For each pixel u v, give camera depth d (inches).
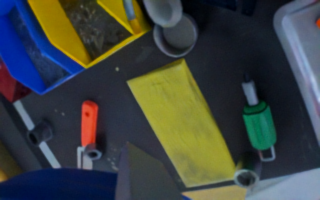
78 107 18.22
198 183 16.49
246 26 11.44
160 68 14.18
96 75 16.29
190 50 13.08
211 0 11.53
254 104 11.95
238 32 11.71
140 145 17.26
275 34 11.03
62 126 19.95
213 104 13.81
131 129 16.98
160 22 2.82
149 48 13.97
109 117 17.35
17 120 23.58
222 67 12.76
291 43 9.89
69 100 18.32
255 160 13.38
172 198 2.43
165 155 16.73
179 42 12.97
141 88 15.18
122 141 17.80
